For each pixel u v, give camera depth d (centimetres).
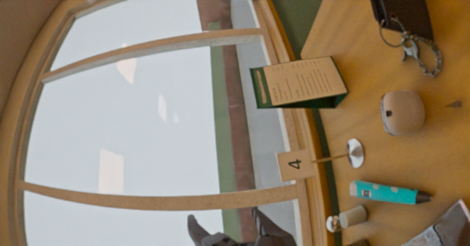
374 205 24.5
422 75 14.4
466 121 8.2
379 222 22.3
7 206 39.2
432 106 13.4
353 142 31.4
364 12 22.8
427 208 12.8
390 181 21.2
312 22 72.4
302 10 75.9
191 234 14.2
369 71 25.4
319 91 33.9
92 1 97.8
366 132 27.9
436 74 12.1
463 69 7.9
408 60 16.4
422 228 12.6
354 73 29.7
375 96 24.7
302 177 29.8
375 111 25.1
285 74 37.2
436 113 12.8
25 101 64.9
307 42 47.7
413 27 10.9
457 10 6.3
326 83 34.3
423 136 15.1
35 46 82.0
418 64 14.8
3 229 33.0
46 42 80.9
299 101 34.0
